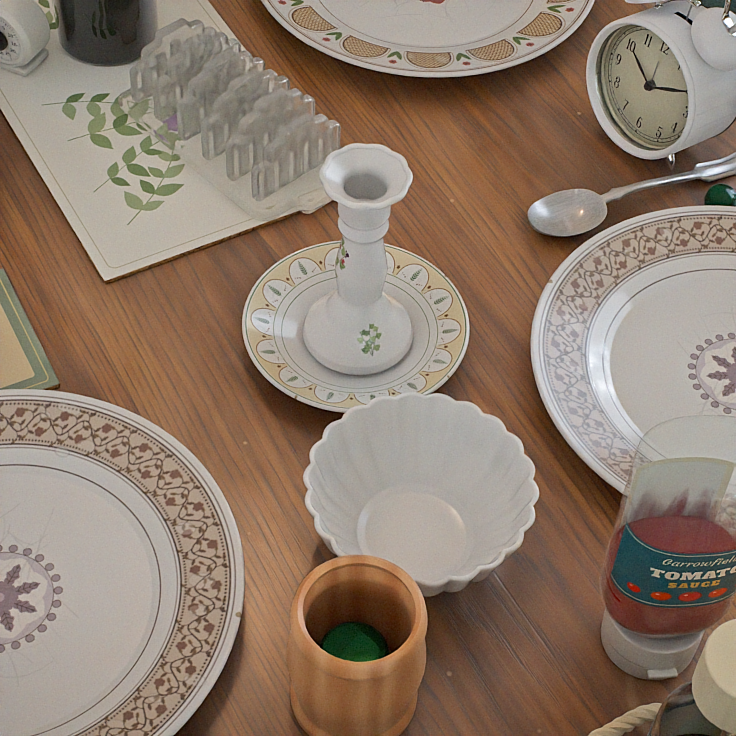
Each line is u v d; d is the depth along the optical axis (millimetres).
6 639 840
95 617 850
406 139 1111
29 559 872
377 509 902
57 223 1046
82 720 808
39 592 859
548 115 1133
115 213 1048
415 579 815
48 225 1044
